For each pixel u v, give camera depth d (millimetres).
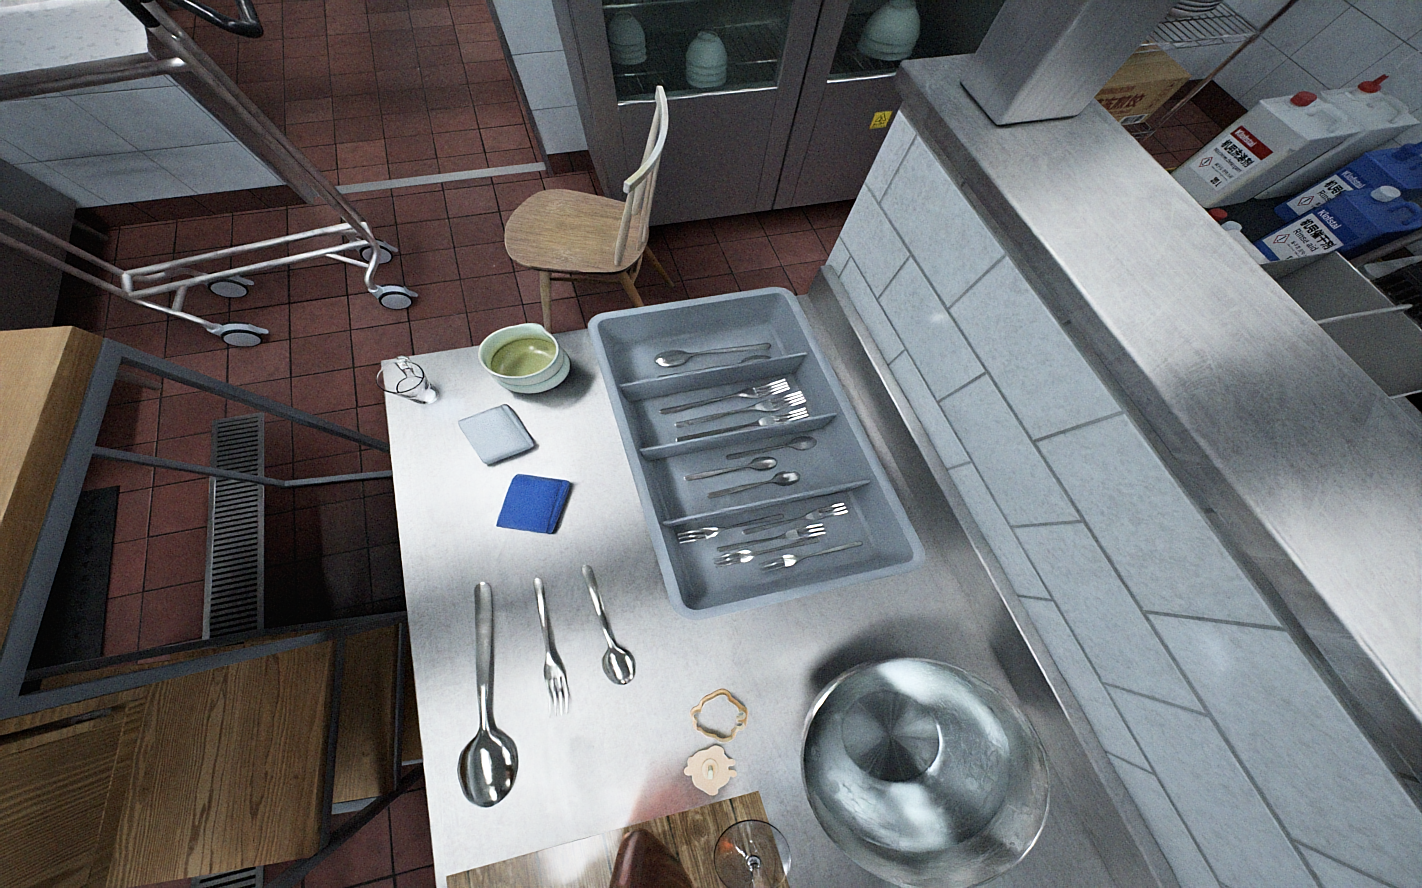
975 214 428
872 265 612
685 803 515
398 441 663
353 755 1017
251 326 1611
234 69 2241
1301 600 273
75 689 531
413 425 673
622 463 662
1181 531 340
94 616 1316
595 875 489
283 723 855
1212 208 2039
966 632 591
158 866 773
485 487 642
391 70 2274
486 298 1785
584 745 533
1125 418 354
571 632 577
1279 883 352
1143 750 436
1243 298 341
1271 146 1778
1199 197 2031
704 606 529
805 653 576
